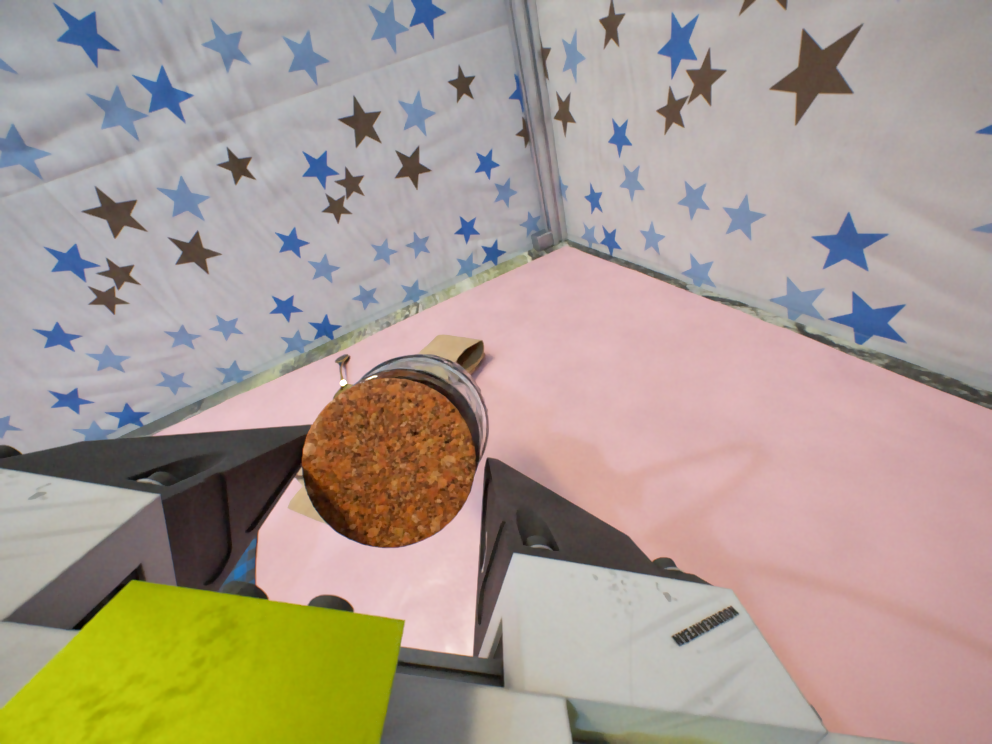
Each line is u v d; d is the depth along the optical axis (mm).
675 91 342
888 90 220
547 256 614
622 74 386
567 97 480
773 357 310
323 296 564
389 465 100
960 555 181
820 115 254
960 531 189
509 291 553
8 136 366
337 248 536
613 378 346
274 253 508
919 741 143
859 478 221
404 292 611
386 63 450
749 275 359
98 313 467
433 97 487
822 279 301
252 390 543
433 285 625
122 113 388
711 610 59
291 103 435
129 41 365
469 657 59
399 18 434
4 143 367
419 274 605
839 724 152
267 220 486
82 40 354
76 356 481
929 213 228
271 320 552
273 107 431
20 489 53
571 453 293
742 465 248
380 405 99
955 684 152
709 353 337
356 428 99
